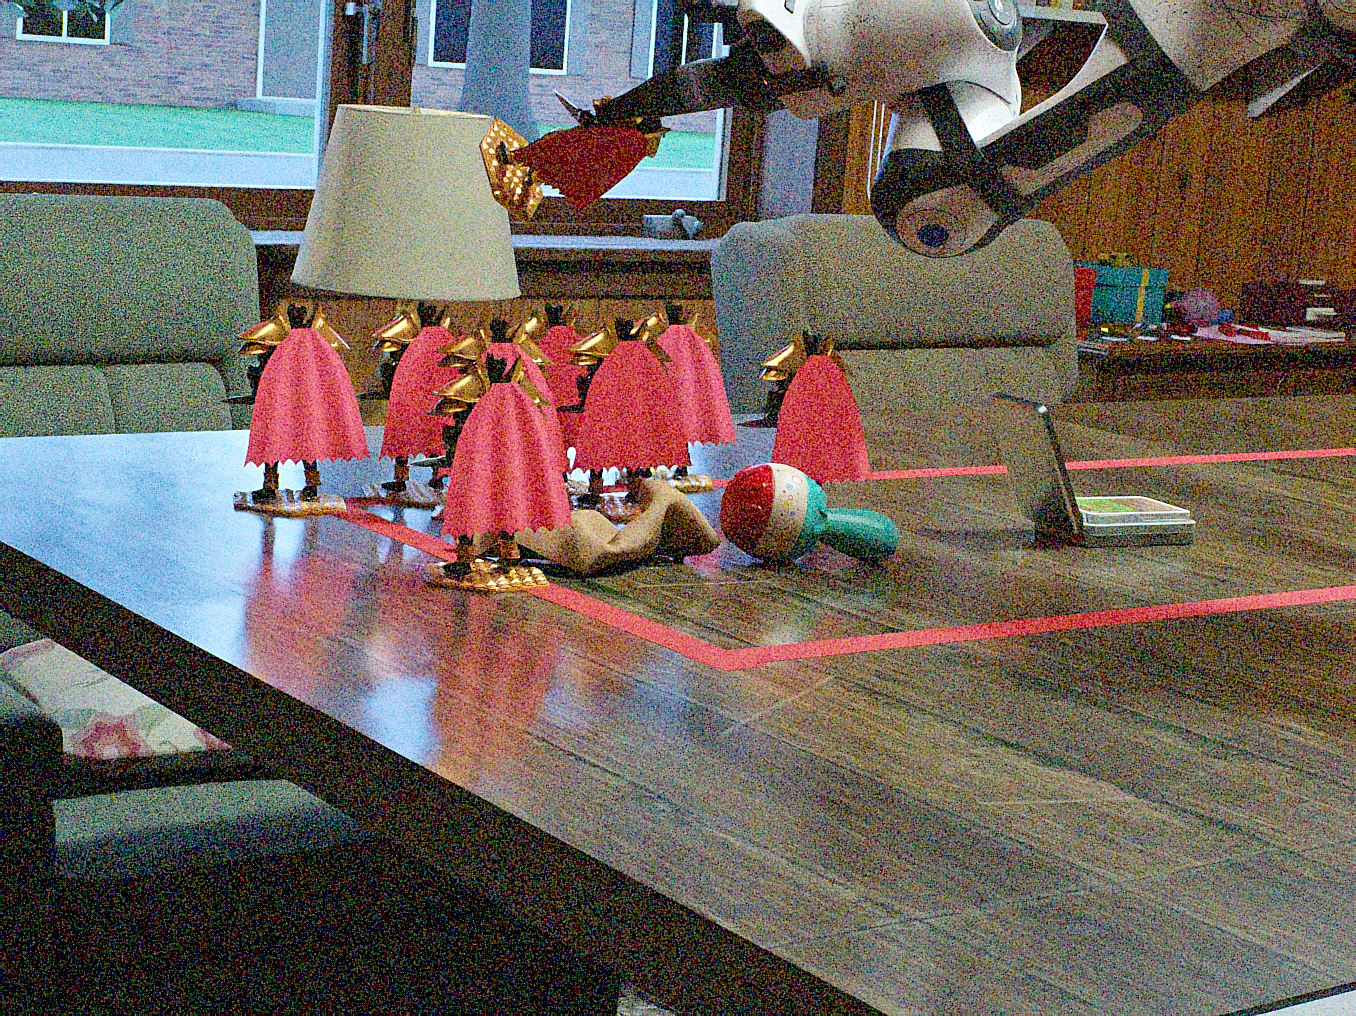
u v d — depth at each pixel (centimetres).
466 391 157.3
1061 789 124.3
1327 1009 98.1
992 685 144.2
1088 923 105.0
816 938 100.7
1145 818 120.5
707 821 114.8
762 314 357.8
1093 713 139.6
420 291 315.5
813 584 167.8
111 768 242.1
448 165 317.1
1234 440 251.6
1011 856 113.1
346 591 155.1
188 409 294.3
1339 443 255.4
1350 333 463.8
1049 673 148.1
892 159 185.8
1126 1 176.4
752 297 359.2
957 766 127.0
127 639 149.1
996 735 133.4
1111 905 107.5
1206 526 201.4
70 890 225.3
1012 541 188.6
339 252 317.2
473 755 122.3
